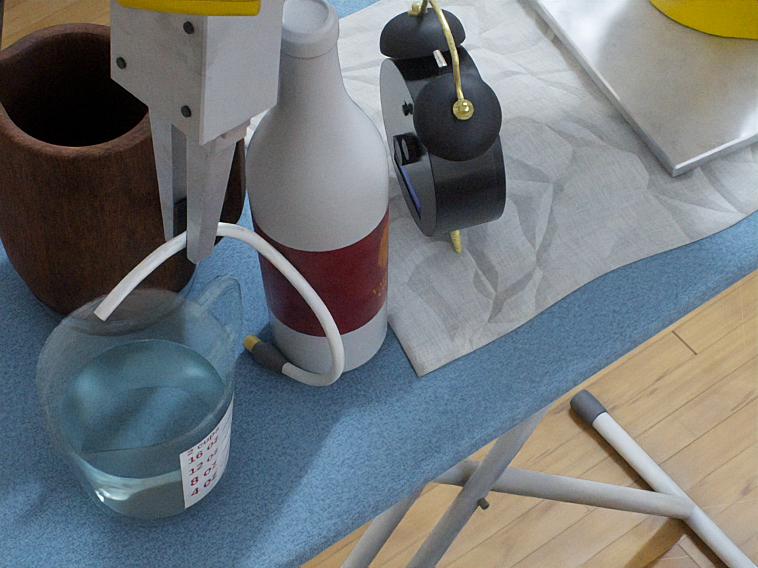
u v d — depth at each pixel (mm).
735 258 1200
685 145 1241
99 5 2587
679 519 2084
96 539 1077
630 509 1927
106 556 1070
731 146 1244
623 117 1274
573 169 1245
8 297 1184
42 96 1112
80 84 1120
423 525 2083
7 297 1184
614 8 1319
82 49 1093
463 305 1176
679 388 2190
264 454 1112
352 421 1126
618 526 2079
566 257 1199
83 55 1098
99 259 1088
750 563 2023
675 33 1304
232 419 1127
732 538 2069
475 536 2073
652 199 1228
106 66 1105
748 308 2259
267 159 1003
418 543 2069
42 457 1111
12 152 1039
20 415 1130
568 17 1314
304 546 1076
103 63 1103
